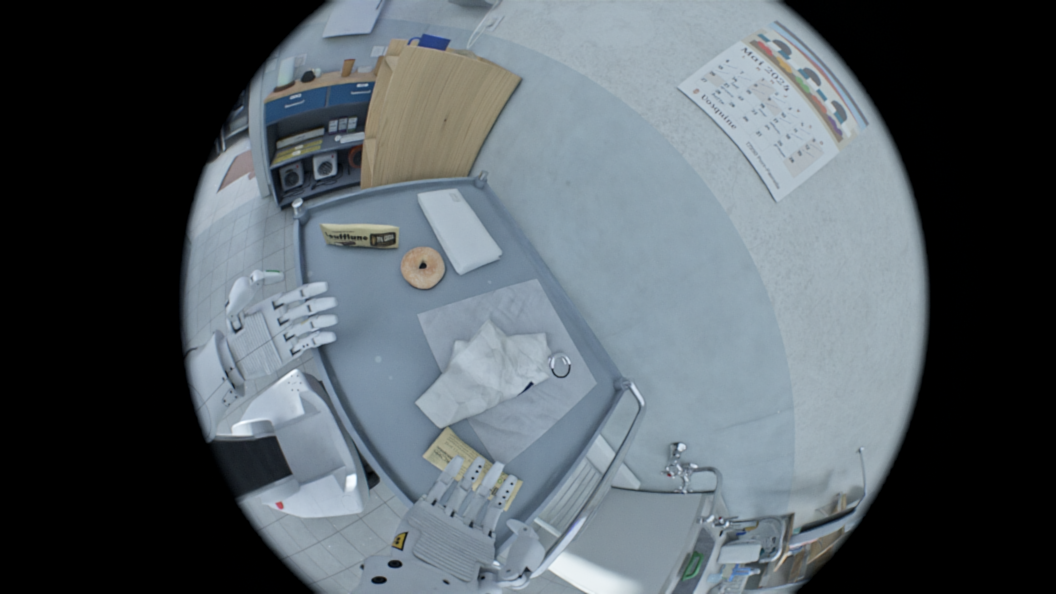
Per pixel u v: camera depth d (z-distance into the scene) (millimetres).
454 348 318
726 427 436
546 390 400
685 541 371
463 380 290
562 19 238
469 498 223
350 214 285
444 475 152
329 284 226
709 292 384
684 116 267
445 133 446
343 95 385
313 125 444
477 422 297
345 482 303
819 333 219
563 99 385
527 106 444
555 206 534
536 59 351
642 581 276
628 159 380
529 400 370
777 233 248
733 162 254
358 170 1017
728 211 302
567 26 250
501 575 57
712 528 443
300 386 333
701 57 165
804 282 231
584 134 406
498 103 449
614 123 356
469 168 646
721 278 358
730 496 468
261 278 65
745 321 347
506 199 623
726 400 421
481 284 422
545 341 430
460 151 547
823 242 175
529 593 471
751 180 246
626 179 402
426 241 382
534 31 293
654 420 596
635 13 154
